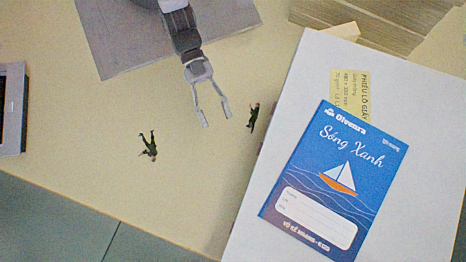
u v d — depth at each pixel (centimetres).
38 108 116.7
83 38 123.0
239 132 115.3
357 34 105.3
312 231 66.6
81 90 118.4
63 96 117.8
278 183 68.7
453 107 73.3
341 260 65.4
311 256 65.8
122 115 116.4
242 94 118.5
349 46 76.5
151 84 119.1
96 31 121.4
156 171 112.0
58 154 113.1
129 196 110.0
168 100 117.7
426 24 99.0
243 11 123.7
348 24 106.0
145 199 109.8
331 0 107.2
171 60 121.2
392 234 66.9
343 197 68.2
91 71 120.0
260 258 65.7
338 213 67.4
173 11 75.1
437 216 67.8
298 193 68.3
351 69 75.2
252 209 67.9
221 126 115.7
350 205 67.8
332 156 70.1
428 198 68.7
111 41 120.5
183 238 107.1
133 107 117.1
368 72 74.9
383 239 66.7
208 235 107.4
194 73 74.5
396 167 69.7
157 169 112.1
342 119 72.0
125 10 123.5
